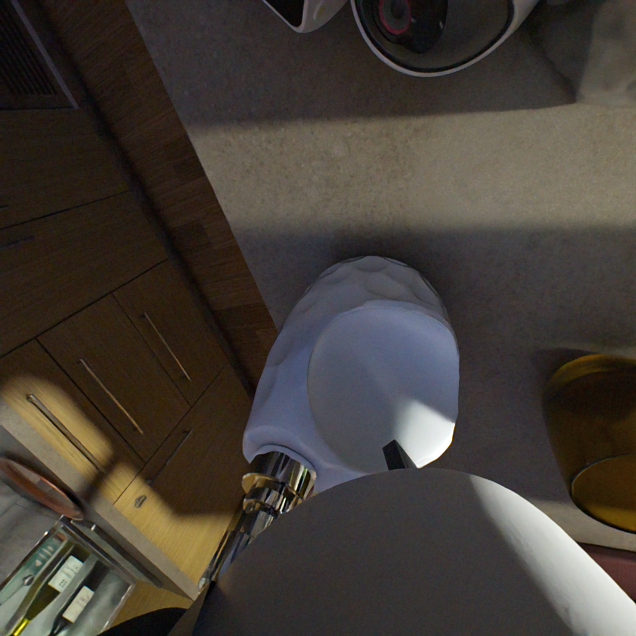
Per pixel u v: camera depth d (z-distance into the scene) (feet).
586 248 0.615
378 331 0.662
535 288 0.686
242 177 0.777
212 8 0.612
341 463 0.466
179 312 4.668
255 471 0.446
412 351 0.684
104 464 3.516
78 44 3.797
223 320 5.543
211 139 0.752
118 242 3.969
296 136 0.685
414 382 0.666
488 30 0.379
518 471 0.990
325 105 0.635
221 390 5.228
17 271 3.041
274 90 0.651
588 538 1.044
